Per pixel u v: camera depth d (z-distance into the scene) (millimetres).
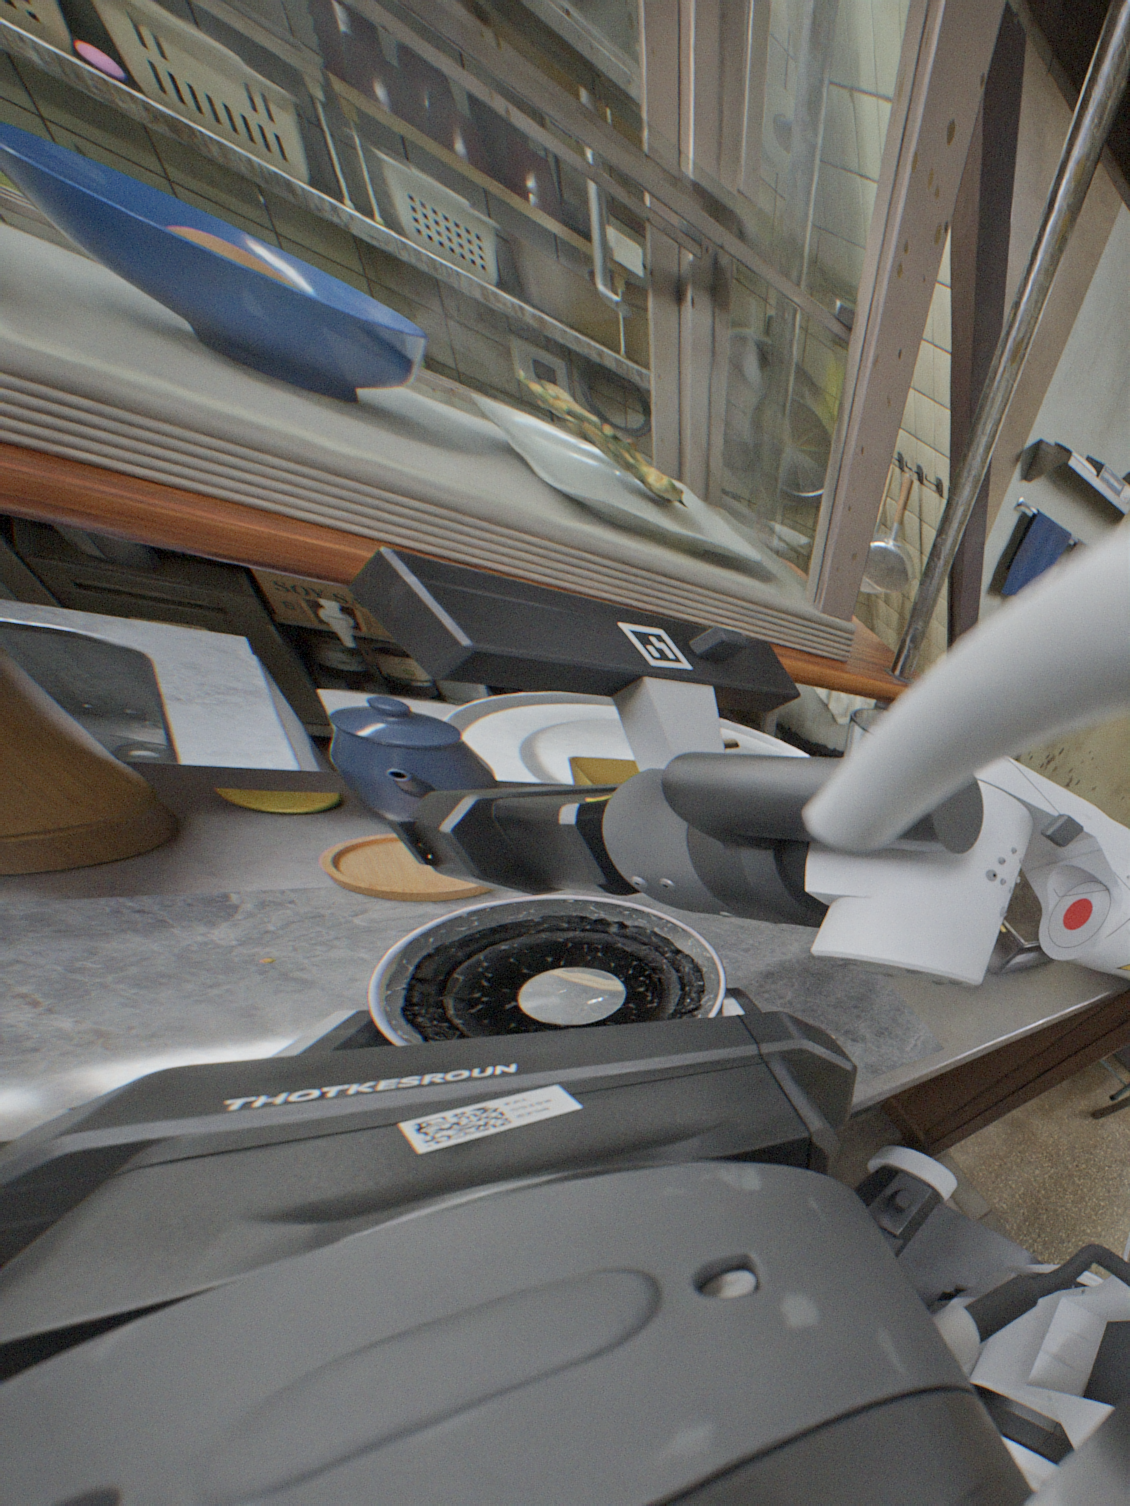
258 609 956
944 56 223
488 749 616
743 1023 129
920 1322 63
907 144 240
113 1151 67
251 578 1030
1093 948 231
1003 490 1915
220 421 210
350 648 1213
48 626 443
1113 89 250
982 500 1344
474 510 264
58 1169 65
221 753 433
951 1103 1010
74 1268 53
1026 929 453
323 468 231
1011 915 458
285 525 234
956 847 152
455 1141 78
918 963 165
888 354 295
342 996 245
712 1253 54
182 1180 64
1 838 212
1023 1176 1270
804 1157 96
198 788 281
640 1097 96
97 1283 52
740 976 353
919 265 271
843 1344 51
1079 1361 461
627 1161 74
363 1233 58
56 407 192
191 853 258
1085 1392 443
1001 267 986
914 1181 954
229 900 251
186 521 214
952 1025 413
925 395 1242
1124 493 2024
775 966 372
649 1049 110
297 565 239
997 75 801
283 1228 60
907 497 1427
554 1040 107
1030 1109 1428
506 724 658
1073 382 1729
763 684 218
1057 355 1643
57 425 194
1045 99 1207
